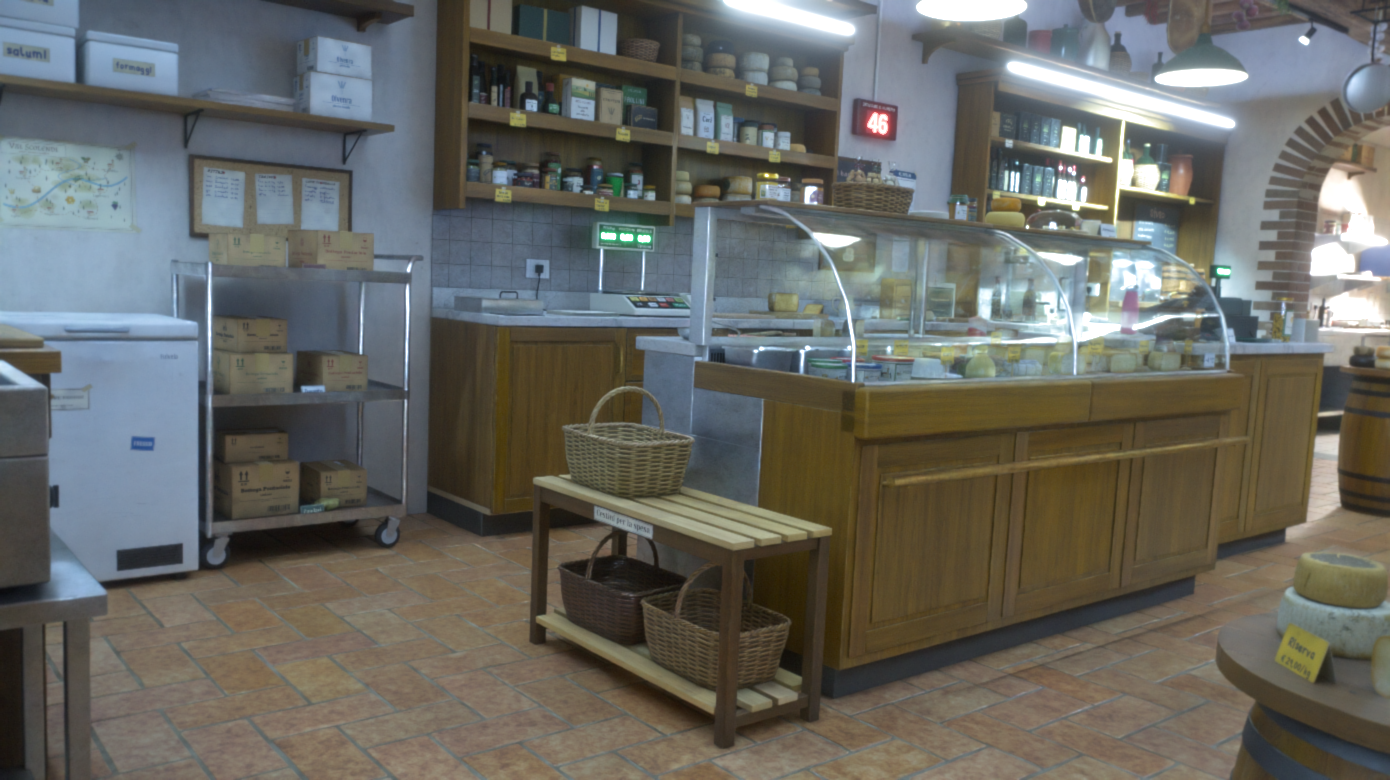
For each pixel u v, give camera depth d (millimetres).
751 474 3046
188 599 3471
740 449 3079
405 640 3185
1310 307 10280
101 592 1552
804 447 2881
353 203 4488
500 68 4744
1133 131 8037
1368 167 10260
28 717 1896
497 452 4356
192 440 3629
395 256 4330
